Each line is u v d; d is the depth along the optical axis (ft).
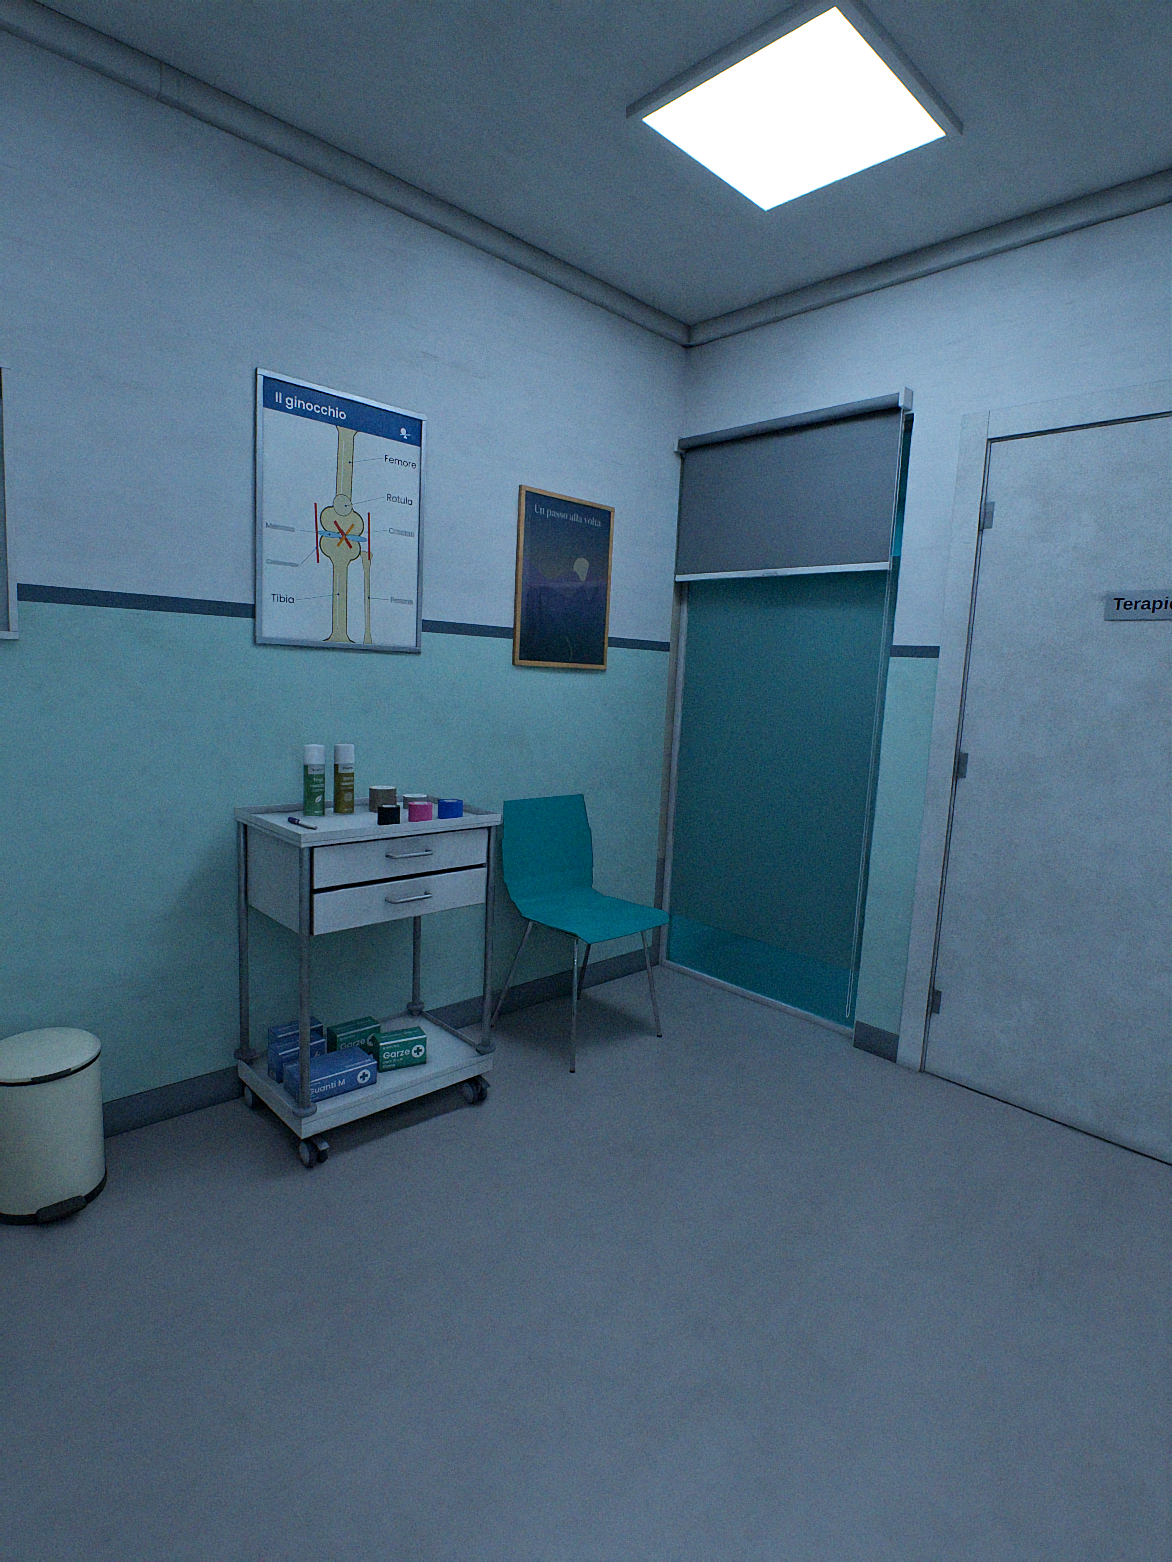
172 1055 7.464
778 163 7.097
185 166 6.591
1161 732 7.355
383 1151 7.177
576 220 8.342
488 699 9.430
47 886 6.598
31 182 5.910
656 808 11.727
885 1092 8.665
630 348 10.244
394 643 8.482
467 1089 8.005
